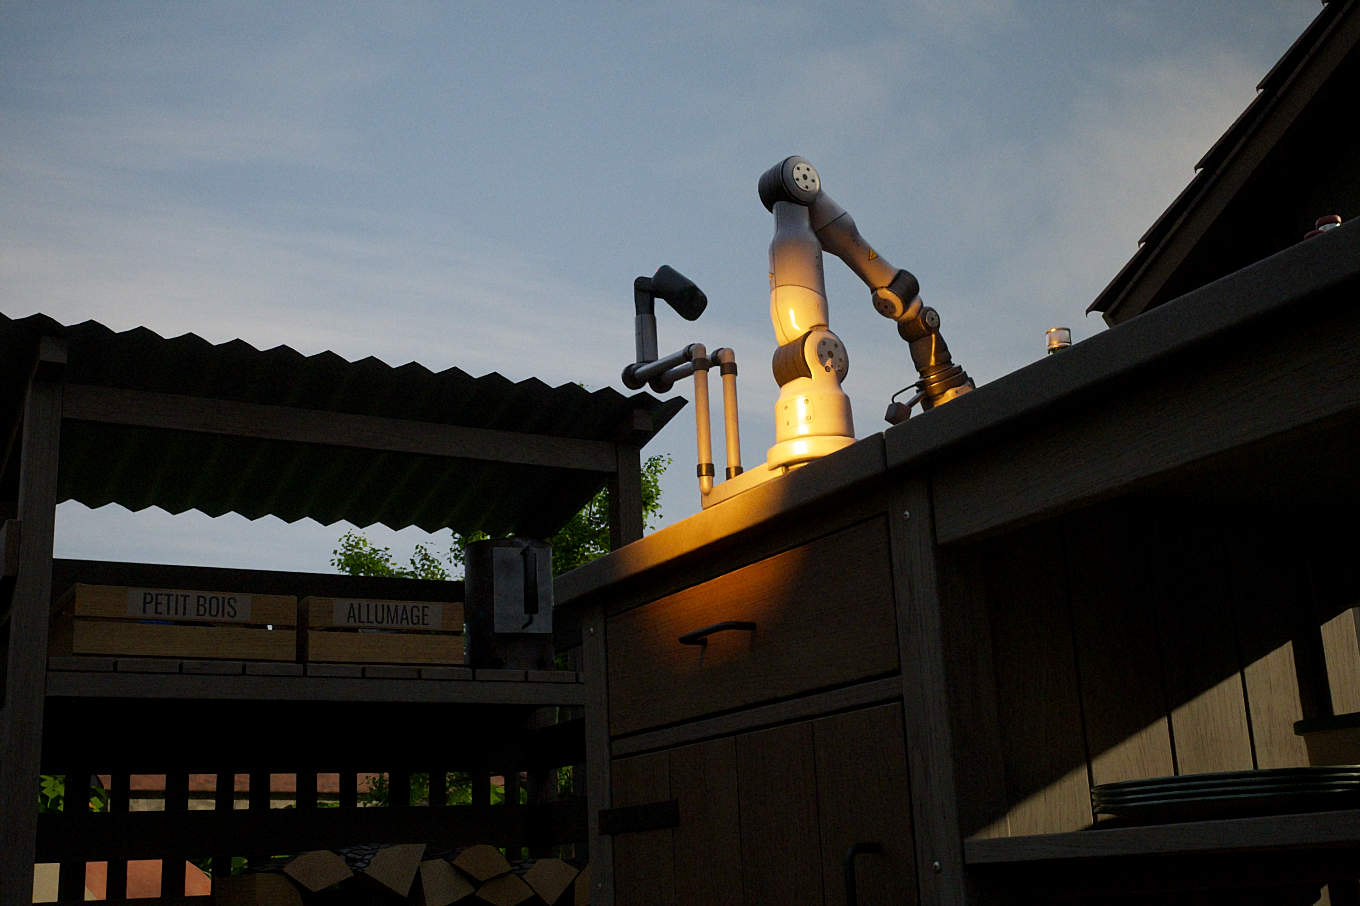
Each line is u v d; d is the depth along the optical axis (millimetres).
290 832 2920
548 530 3304
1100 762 1423
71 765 2758
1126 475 1182
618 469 2975
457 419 2924
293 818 2929
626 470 2981
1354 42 4504
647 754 1789
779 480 1539
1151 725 1467
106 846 2754
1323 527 1644
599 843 1868
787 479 1526
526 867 2765
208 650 2568
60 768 2748
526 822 3160
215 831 2853
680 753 1723
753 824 1583
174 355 2569
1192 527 1563
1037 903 1346
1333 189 4862
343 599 2707
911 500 1401
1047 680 1415
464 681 2715
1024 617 1420
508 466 3122
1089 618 1461
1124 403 1191
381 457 2996
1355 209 4785
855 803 1437
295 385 2700
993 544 1424
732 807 1620
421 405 2843
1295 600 1614
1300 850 1473
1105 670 1455
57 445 2465
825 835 1473
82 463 2852
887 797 1396
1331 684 1591
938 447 1328
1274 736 1547
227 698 2505
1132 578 1503
